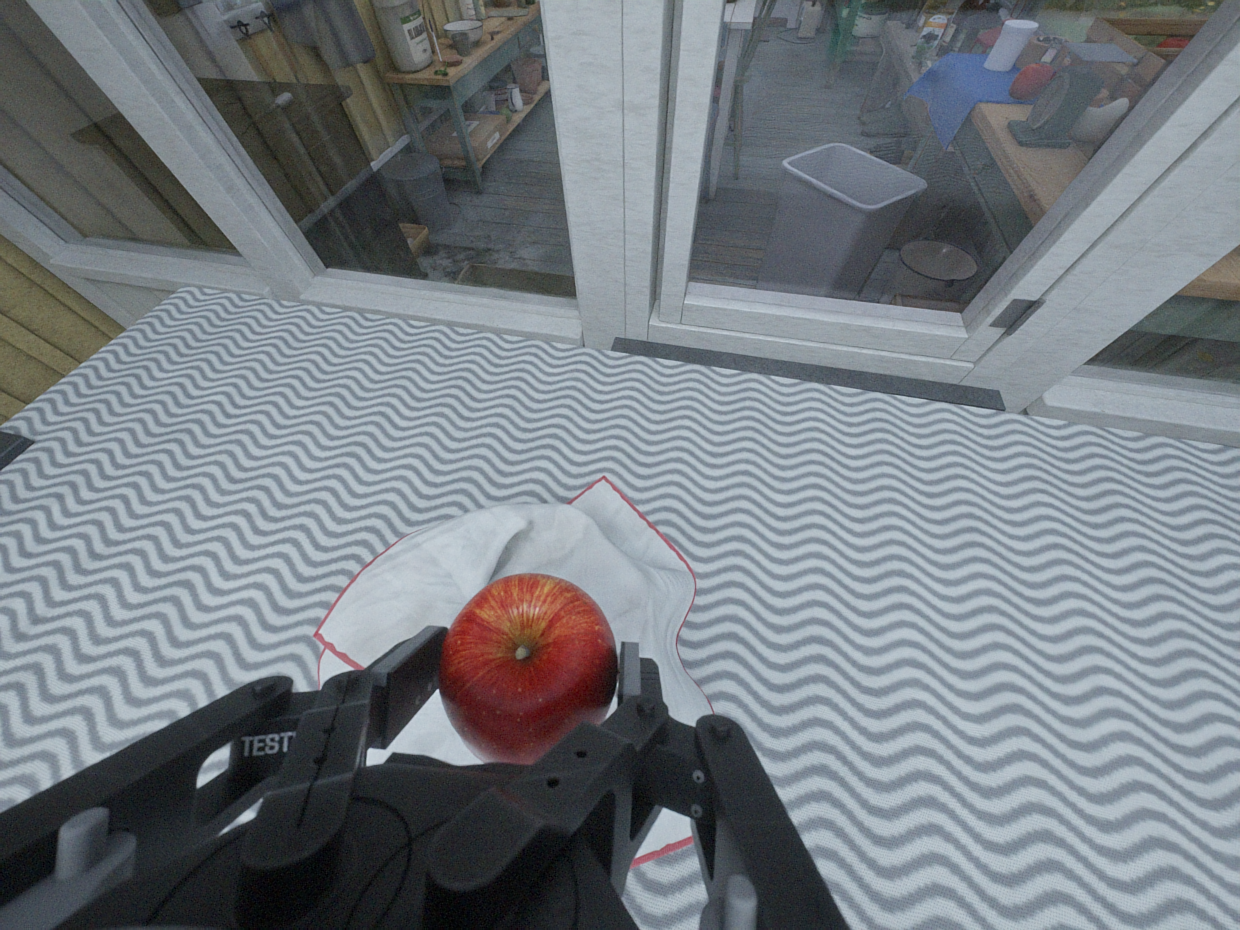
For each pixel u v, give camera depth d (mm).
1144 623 347
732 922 61
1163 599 357
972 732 310
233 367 547
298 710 105
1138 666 330
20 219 971
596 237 650
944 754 303
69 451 479
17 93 931
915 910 261
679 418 479
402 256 1464
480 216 2231
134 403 517
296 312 607
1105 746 303
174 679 345
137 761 79
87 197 1061
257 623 368
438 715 247
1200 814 281
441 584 285
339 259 1218
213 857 63
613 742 86
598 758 81
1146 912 258
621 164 555
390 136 2091
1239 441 668
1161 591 361
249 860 55
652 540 398
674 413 484
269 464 461
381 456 462
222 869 61
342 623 273
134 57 605
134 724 328
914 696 323
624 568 289
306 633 362
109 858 68
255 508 431
